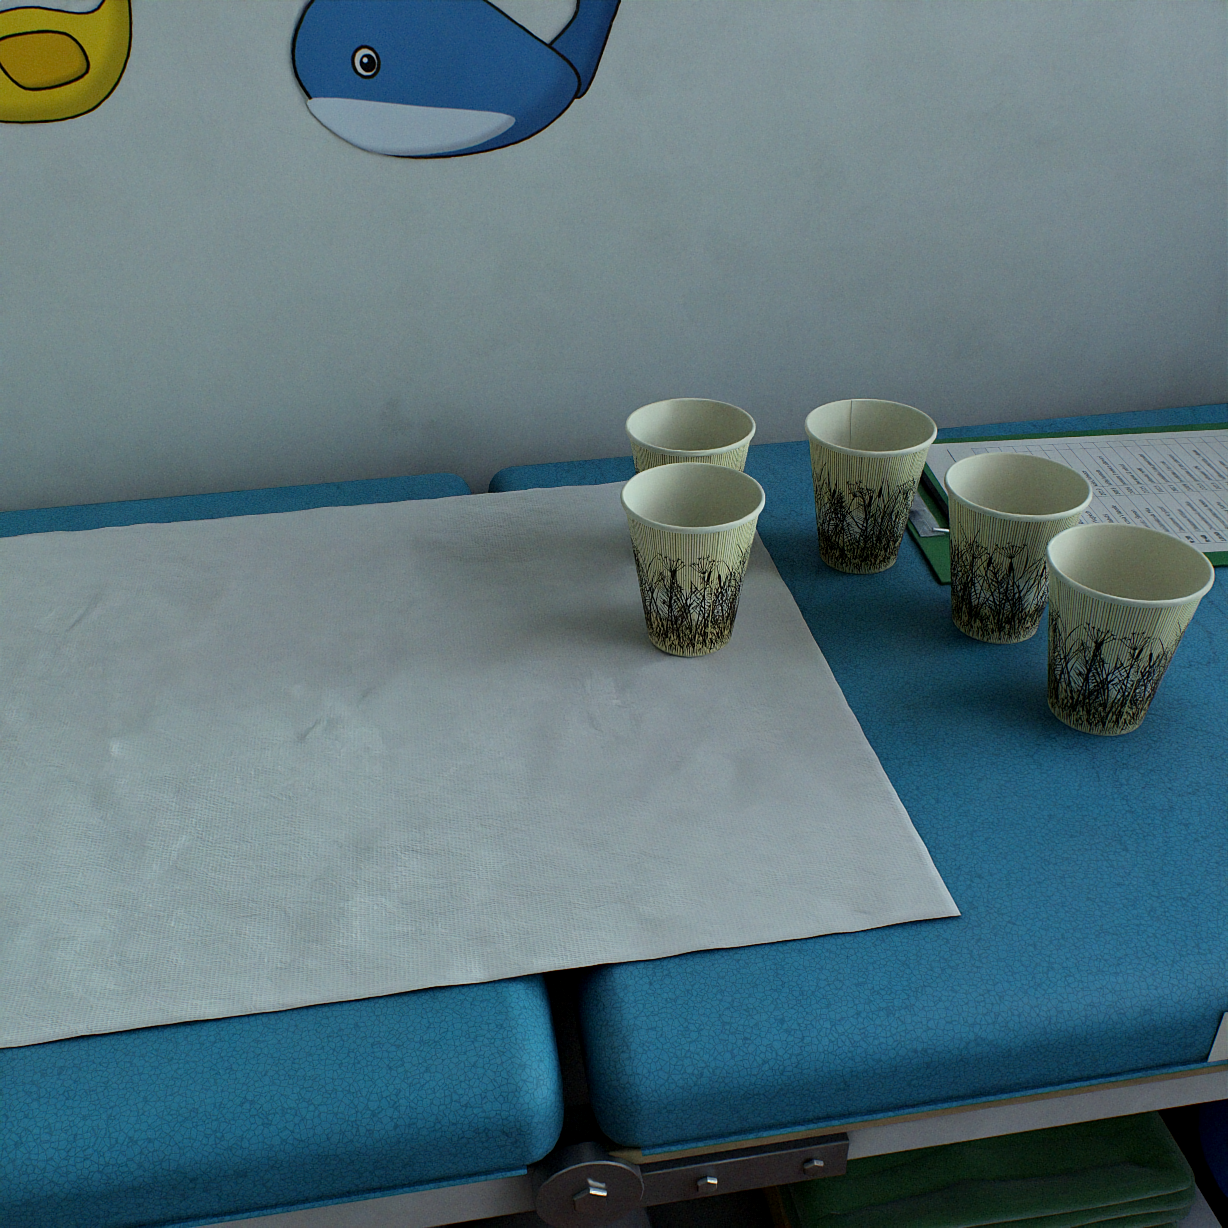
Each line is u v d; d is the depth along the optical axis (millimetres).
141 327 988
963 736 741
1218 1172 929
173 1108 541
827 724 750
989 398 1141
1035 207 1053
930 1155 805
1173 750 727
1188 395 1173
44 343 983
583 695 776
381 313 1013
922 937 613
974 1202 777
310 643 834
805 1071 566
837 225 1034
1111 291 1104
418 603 871
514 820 685
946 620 844
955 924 619
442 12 904
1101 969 594
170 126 916
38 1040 570
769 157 996
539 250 1006
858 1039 570
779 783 705
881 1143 636
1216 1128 956
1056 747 731
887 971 596
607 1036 573
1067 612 705
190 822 690
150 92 902
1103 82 1007
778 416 1117
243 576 906
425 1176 560
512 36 920
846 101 983
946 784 706
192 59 895
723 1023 572
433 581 895
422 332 1026
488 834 677
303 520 973
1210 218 1083
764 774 712
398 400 1053
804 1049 567
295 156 940
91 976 600
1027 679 787
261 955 608
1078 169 1041
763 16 940
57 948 614
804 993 586
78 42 878
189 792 709
